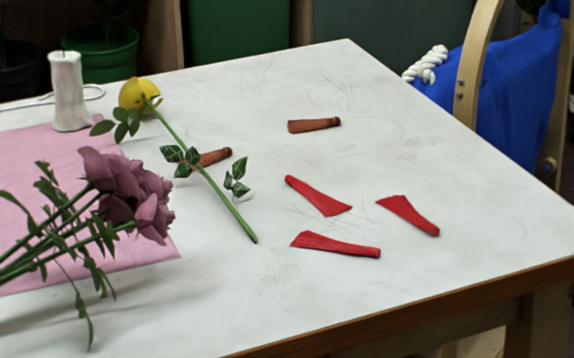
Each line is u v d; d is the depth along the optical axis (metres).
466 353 2.377
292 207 1.462
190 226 1.425
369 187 1.505
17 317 1.258
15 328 1.240
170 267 1.342
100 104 1.751
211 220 1.437
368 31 3.433
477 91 1.988
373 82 1.806
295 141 1.628
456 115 2.009
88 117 1.671
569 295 1.430
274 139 1.634
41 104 1.752
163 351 1.199
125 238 1.401
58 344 1.213
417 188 1.500
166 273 1.331
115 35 3.361
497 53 2.163
